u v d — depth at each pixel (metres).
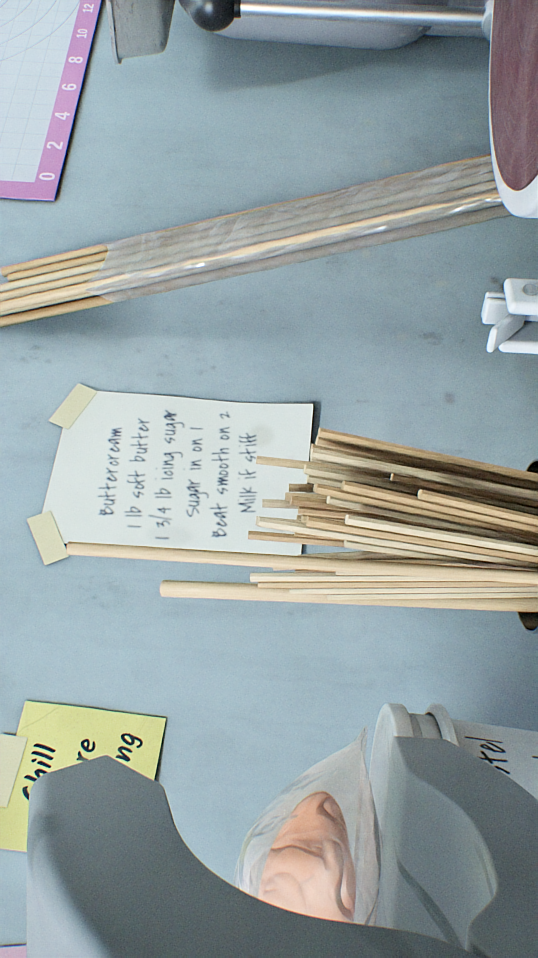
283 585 0.551
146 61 1.146
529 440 0.872
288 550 0.806
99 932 0.154
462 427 0.879
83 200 1.024
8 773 0.709
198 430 0.870
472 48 1.167
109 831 0.183
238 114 1.099
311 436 0.871
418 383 0.904
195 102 1.109
